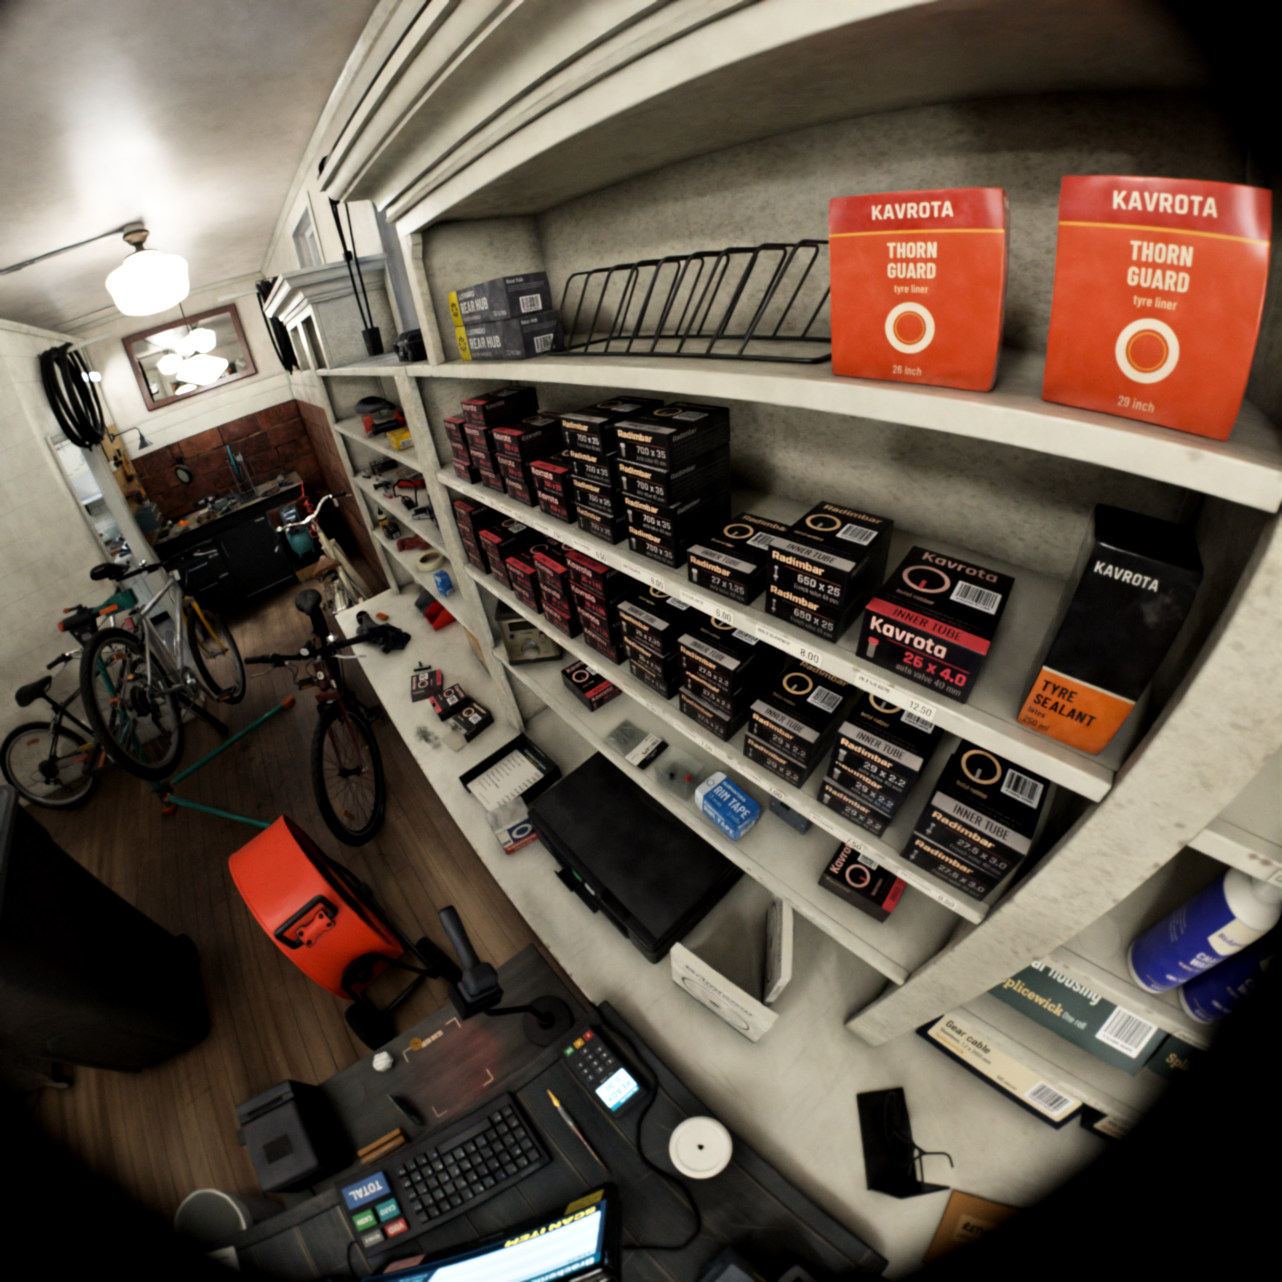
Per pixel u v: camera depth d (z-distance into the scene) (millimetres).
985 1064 465
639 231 672
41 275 1641
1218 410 143
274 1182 410
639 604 689
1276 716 125
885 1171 395
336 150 553
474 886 1749
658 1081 596
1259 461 124
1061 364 208
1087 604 229
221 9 654
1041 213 299
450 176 523
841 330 303
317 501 4859
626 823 980
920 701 339
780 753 535
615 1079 593
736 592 487
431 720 1573
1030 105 257
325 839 1986
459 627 2026
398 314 1562
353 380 1956
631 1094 567
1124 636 213
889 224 245
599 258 760
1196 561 176
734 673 553
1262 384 173
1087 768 241
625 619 690
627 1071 603
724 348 489
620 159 522
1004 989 387
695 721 657
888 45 221
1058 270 189
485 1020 799
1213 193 106
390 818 2077
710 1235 354
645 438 510
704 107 360
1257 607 131
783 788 539
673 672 680
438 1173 462
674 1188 432
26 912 732
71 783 2114
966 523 484
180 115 1013
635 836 950
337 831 1664
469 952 695
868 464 560
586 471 624
